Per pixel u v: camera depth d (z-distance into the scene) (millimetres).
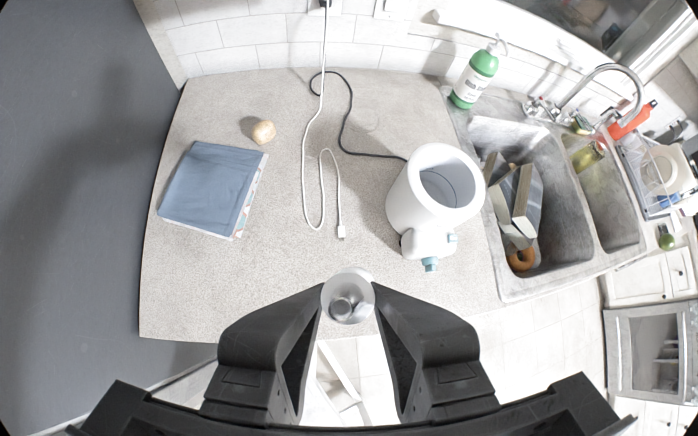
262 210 413
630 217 562
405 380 86
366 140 486
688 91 399
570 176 545
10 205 118
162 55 428
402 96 546
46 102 151
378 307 119
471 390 52
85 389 174
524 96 636
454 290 401
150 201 408
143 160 381
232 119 473
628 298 1101
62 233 194
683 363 537
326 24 353
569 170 548
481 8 417
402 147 491
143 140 376
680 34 231
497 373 1161
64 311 180
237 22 400
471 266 419
